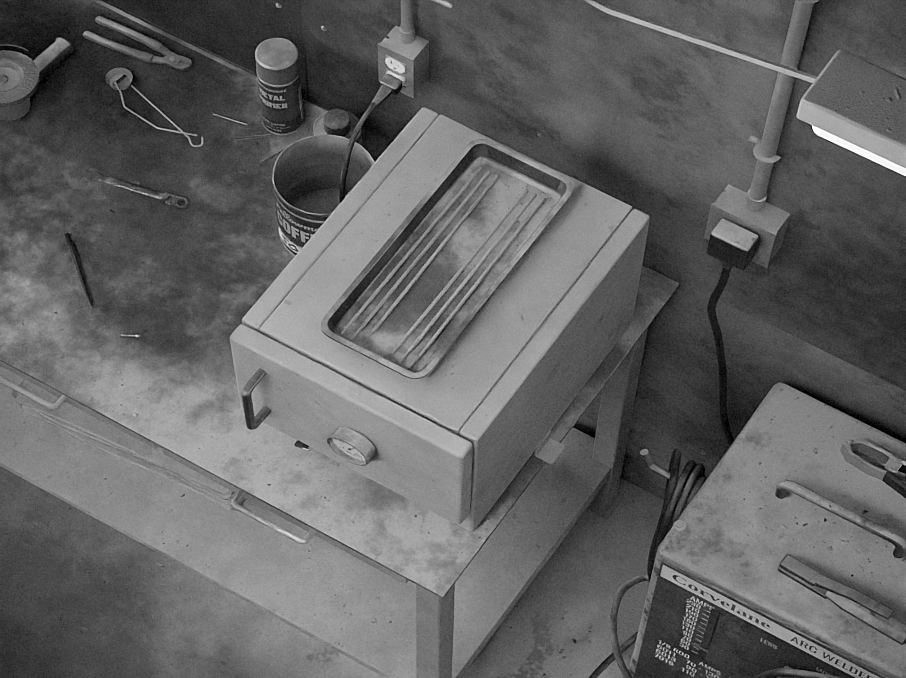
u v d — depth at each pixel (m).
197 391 3.810
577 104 3.635
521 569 4.399
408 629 4.341
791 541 3.802
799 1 3.076
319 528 3.698
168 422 3.784
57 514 4.683
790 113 3.356
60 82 4.093
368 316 3.459
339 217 3.549
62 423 4.503
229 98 4.080
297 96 3.964
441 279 3.497
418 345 3.444
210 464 3.749
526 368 3.430
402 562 3.672
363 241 3.530
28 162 4.014
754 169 3.523
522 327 3.463
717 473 3.859
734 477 3.855
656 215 3.783
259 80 3.923
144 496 4.463
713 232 3.568
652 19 3.346
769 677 3.842
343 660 4.543
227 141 4.038
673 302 3.988
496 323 3.465
